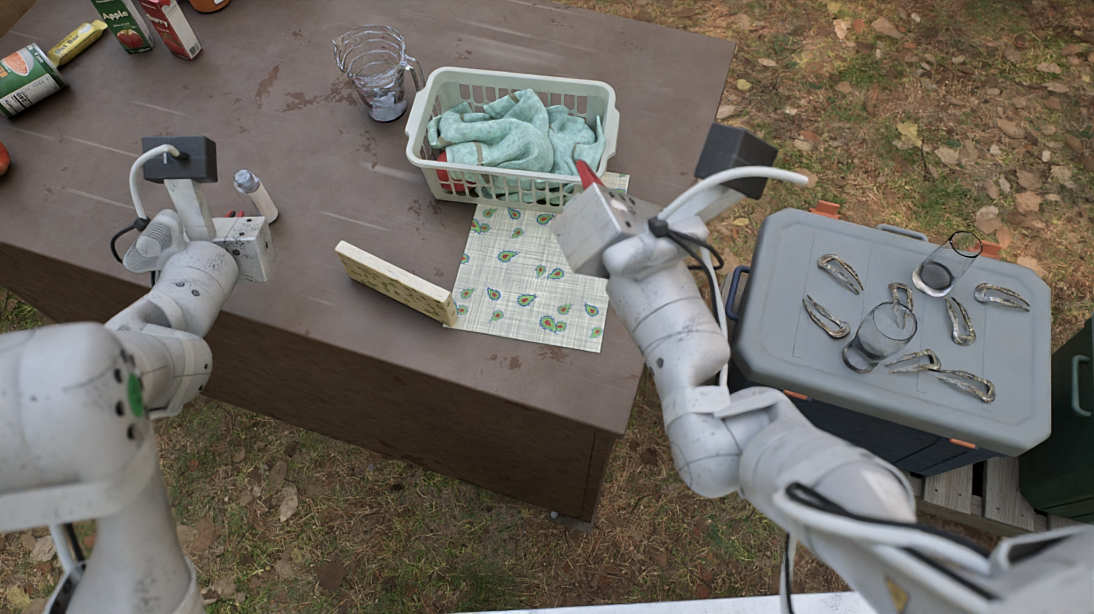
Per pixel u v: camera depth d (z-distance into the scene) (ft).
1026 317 4.611
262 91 3.844
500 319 3.181
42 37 4.050
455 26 4.069
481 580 5.316
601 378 3.053
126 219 3.456
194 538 5.465
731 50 3.967
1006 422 4.280
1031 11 8.148
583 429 3.208
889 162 7.133
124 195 3.524
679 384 1.832
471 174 3.228
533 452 3.833
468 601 5.247
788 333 4.567
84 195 3.525
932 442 4.624
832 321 4.606
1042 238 6.702
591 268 2.037
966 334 4.556
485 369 3.076
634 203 2.116
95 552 1.357
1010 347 4.512
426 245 3.375
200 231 2.630
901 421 4.403
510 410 3.310
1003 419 4.290
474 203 3.473
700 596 5.252
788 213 4.976
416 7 4.146
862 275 4.765
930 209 6.872
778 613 2.974
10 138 3.701
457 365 3.086
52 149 3.664
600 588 5.287
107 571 1.327
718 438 1.749
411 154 3.165
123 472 1.252
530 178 3.111
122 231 2.555
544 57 3.950
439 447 4.453
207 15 4.126
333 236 3.402
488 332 3.151
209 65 3.937
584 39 4.014
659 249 1.865
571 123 3.520
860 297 4.687
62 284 3.931
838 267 4.795
